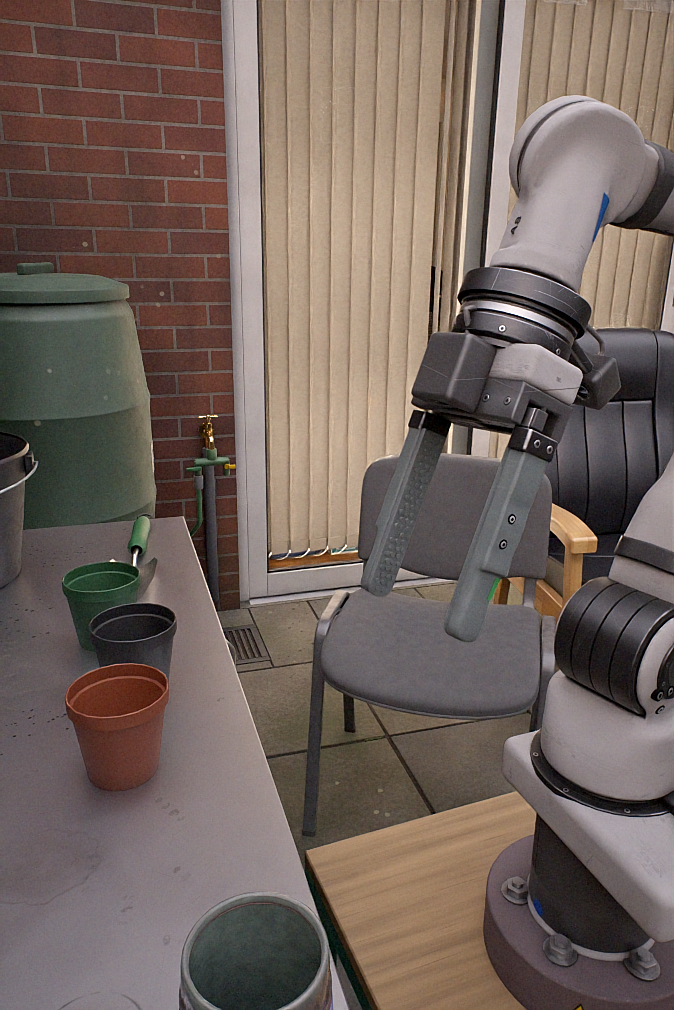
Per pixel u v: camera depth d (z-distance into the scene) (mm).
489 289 394
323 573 3077
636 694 549
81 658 925
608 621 558
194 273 2539
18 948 555
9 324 1916
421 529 2015
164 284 2522
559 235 395
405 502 446
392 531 446
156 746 714
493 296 395
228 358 2654
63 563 1190
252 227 2602
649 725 560
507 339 391
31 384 1950
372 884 736
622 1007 584
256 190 2571
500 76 2692
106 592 903
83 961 545
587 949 618
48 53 2248
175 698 847
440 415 450
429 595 3085
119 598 918
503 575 387
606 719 575
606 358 461
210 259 2540
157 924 573
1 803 692
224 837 654
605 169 397
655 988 593
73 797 699
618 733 565
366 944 676
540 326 392
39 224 2369
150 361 2582
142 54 2315
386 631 1799
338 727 2246
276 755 2128
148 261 2488
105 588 987
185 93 2377
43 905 589
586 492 2408
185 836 655
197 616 1029
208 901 592
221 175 2474
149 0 2280
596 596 577
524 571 1952
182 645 956
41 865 625
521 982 622
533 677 1621
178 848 642
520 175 412
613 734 567
